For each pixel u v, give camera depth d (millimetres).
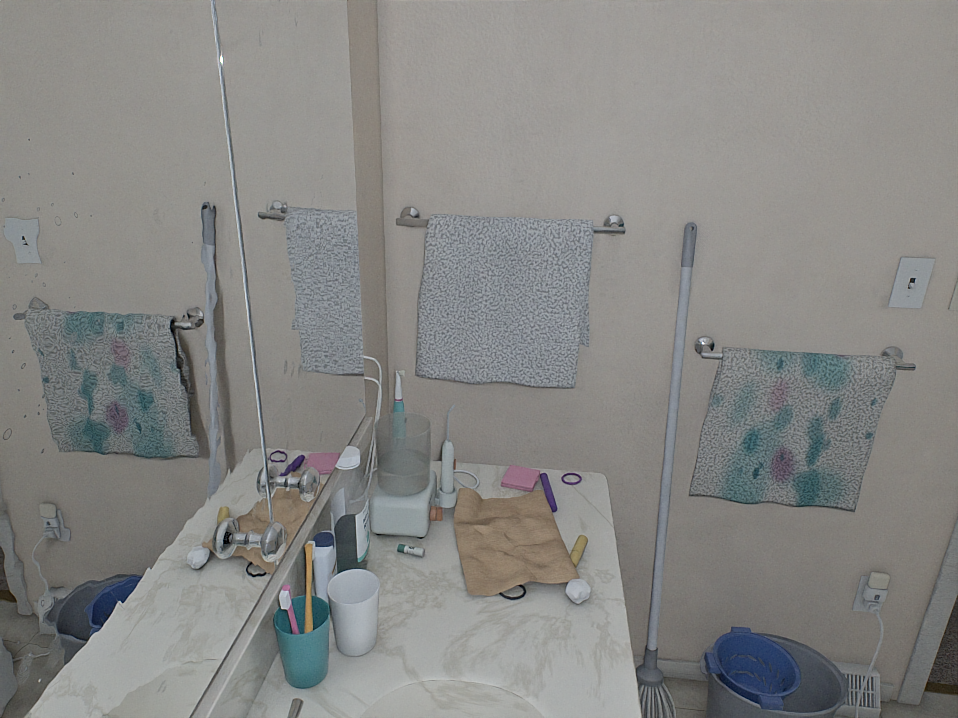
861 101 1402
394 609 1098
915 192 1455
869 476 1711
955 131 1405
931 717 1912
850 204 1477
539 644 1036
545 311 1537
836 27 1358
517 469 1483
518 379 1608
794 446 1594
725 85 1416
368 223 1458
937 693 1988
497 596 1131
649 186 1506
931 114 1398
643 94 1438
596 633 1060
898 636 1880
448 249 1504
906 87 1384
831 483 1629
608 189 1517
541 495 1381
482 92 1470
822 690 1784
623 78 1431
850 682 1899
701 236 1534
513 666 996
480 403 1750
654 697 1694
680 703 1925
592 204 1533
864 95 1397
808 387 1544
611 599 1131
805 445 1580
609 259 1576
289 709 921
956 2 1324
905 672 1919
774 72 1398
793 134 1437
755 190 1486
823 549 1804
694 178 1490
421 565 1199
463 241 1500
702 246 1542
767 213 1501
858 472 1609
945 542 1757
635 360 1662
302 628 988
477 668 991
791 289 1558
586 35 1408
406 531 1253
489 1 1404
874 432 1568
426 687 976
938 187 1447
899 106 1398
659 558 1649
